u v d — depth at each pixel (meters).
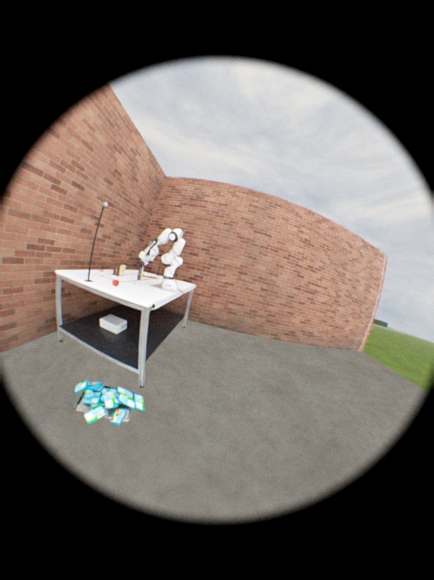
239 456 0.652
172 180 2.931
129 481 0.341
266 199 2.921
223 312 3.260
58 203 0.909
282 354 2.550
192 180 2.921
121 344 1.320
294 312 3.203
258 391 1.449
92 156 1.016
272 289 3.162
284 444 0.752
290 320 3.229
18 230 0.593
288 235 3.004
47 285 1.049
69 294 1.413
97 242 1.736
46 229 0.881
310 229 2.955
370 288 3.033
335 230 2.914
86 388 0.763
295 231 2.983
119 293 1.005
